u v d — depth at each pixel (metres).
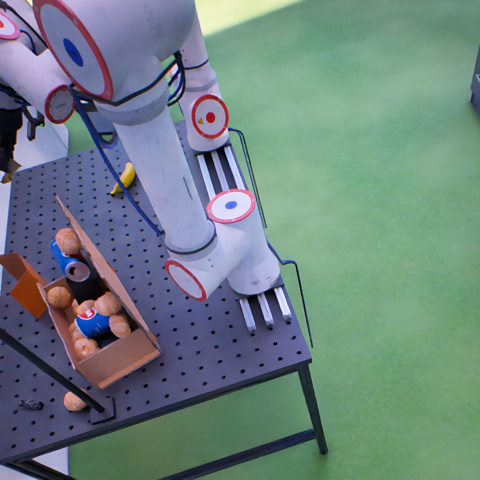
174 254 0.831
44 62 0.765
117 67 0.517
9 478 1.401
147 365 1.037
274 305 1.075
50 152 2.633
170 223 0.765
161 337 1.074
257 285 1.046
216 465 1.416
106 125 2.663
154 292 1.154
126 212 1.341
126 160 1.483
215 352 1.029
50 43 0.527
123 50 0.512
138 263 1.219
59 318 1.057
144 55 0.537
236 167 1.343
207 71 1.133
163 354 1.047
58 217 1.376
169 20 0.541
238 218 0.888
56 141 2.793
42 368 0.793
